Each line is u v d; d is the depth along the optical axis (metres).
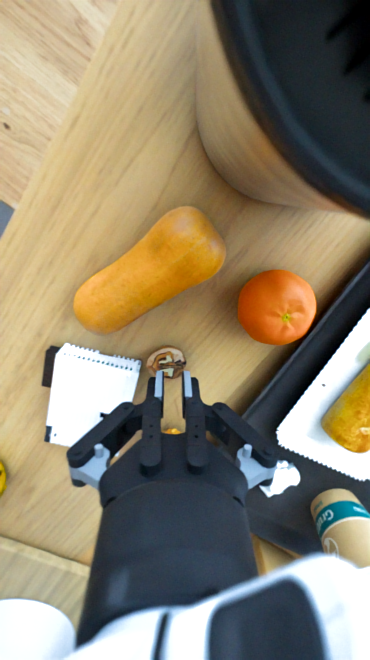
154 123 0.239
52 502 0.378
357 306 0.290
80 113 0.236
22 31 0.443
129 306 0.242
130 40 0.221
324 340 0.302
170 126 0.240
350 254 0.277
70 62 0.455
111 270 0.242
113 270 0.241
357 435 0.297
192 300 0.290
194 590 0.106
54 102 0.471
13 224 0.263
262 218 0.265
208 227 0.219
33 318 0.293
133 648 0.090
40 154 0.495
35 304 0.289
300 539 0.395
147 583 0.108
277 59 0.081
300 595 0.075
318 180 0.083
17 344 0.303
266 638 0.075
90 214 0.261
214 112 0.136
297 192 0.121
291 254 0.276
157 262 0.225
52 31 0.443
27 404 0.327
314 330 0.281
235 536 0.131
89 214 0.261
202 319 0.296
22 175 0.505
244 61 0.073
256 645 0.075
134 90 0.231
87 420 0.305
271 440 0.344
